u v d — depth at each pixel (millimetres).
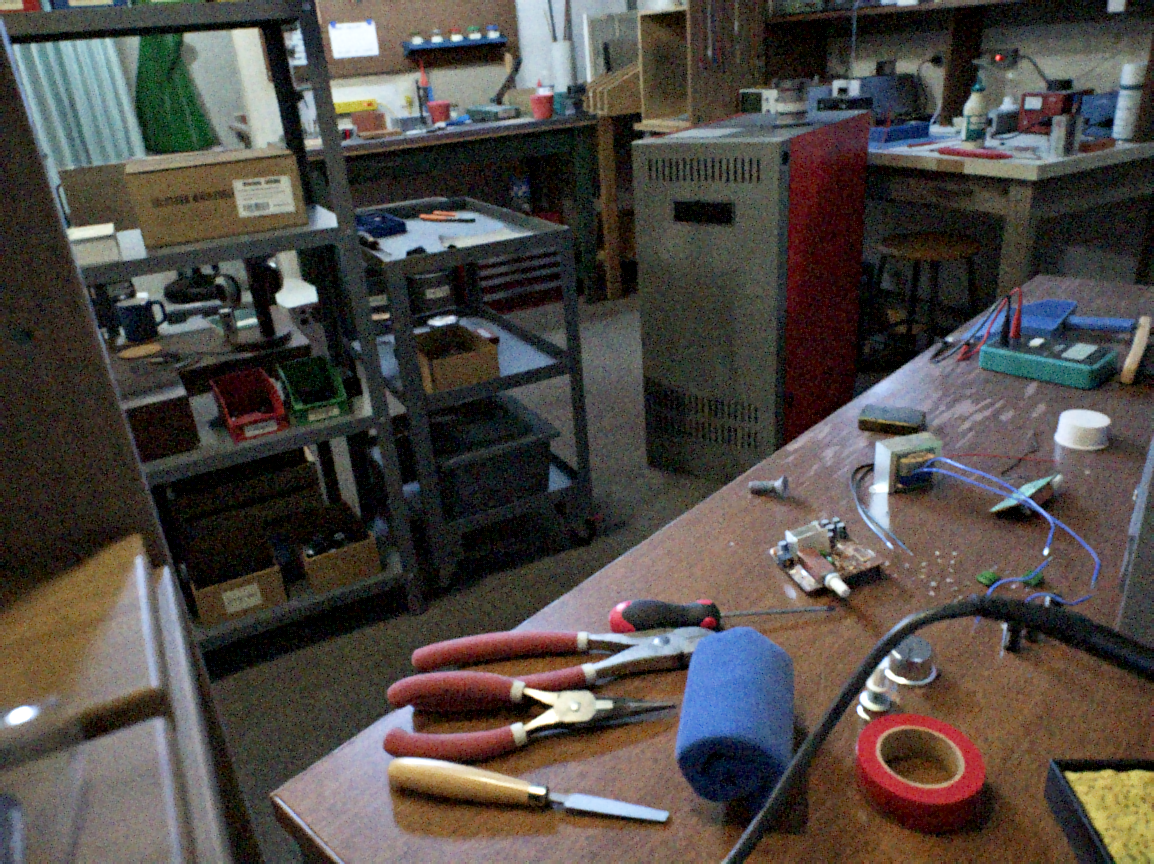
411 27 3935
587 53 4047
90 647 251
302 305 3182
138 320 2164
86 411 297
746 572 624
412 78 4033
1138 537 449
